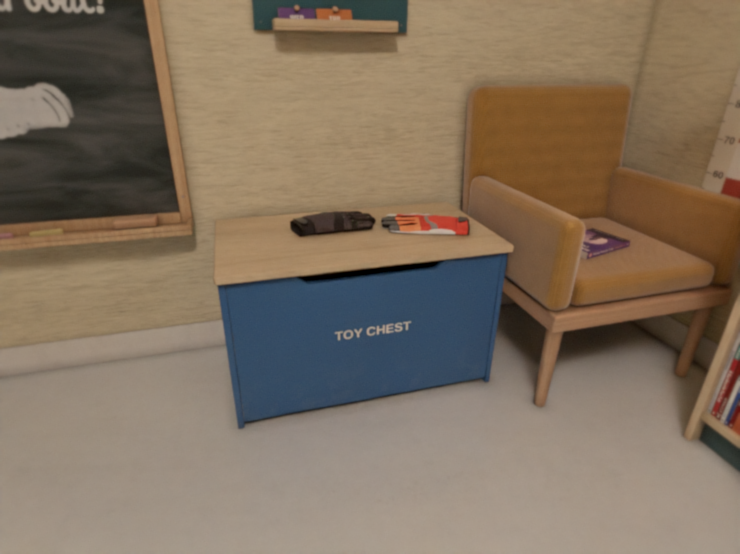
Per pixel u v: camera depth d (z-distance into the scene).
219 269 1.090
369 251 1.196
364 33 1.344
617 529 1.001
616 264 1.289
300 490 1.086
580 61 1.563
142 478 1.113
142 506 1.045
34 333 1.436
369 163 1.507
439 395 1.392
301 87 1.357
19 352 1.440
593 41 1.547
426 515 1.029
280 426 1.272
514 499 1.067
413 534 0.988
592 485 1.103
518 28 1.460
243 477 1.118
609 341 1.661
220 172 1.392
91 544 0.963
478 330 1.352
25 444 1.208
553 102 1.498
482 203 1.449
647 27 1.580
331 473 1.130
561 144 1.554
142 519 1.015
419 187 1.591
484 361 1.410
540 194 1.592
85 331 1.477
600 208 1.679
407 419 1.299
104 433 1.244
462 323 1.325
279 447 1.204
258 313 1.134
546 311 1.218
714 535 0.990
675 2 1.483
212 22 1.231
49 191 1.277
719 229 1.297
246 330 1.144
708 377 1.157
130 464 1.151
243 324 1.135
